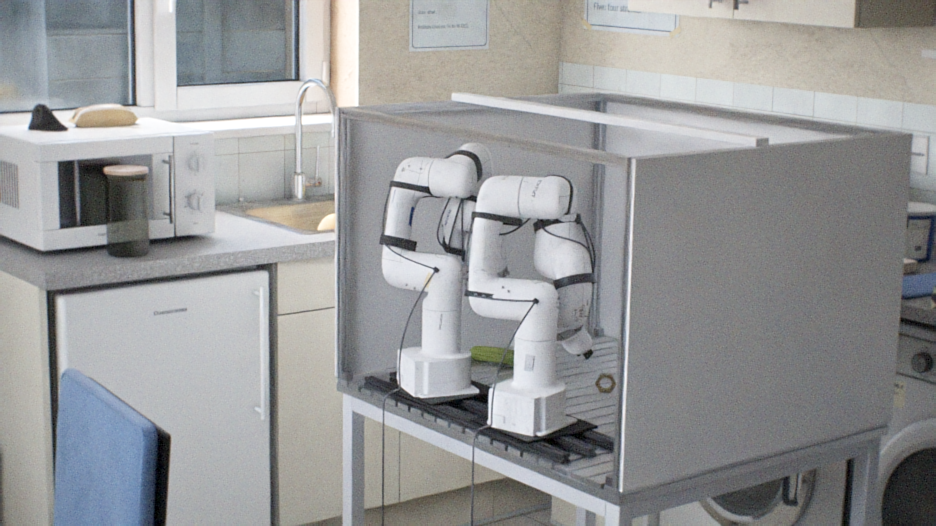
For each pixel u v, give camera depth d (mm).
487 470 4646
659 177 2835
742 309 3023
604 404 3449
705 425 3016
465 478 4602
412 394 3393
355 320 3621
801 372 3158
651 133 3831
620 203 3941
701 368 2982
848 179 3146
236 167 4652
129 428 2667
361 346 3643
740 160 2952
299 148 4673
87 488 2830
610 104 3930
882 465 3665
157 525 2678
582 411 3401
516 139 3035
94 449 2793
